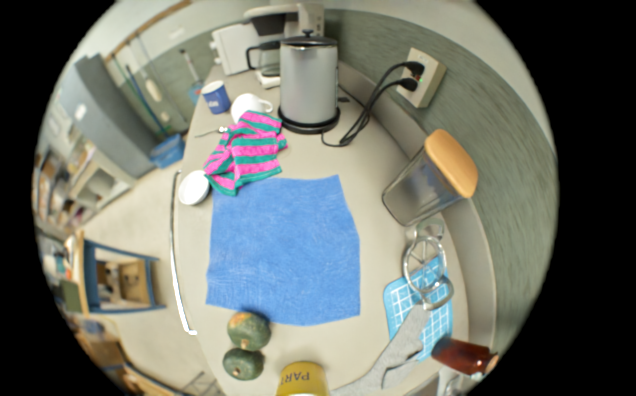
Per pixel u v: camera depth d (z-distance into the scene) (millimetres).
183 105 1419
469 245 177
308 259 247
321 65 227
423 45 145
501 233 103
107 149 877
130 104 960
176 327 783
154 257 1009
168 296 918
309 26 304
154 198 1380
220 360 157
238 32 416
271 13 242
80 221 1082
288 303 216
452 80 136
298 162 336
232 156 317
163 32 541
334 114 356
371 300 207
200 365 617
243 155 298
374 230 262
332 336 184
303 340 184
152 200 1370
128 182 1378
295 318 201
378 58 287
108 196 1311
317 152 346
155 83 981
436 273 196
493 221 126
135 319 713
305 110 316
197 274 239
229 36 419
